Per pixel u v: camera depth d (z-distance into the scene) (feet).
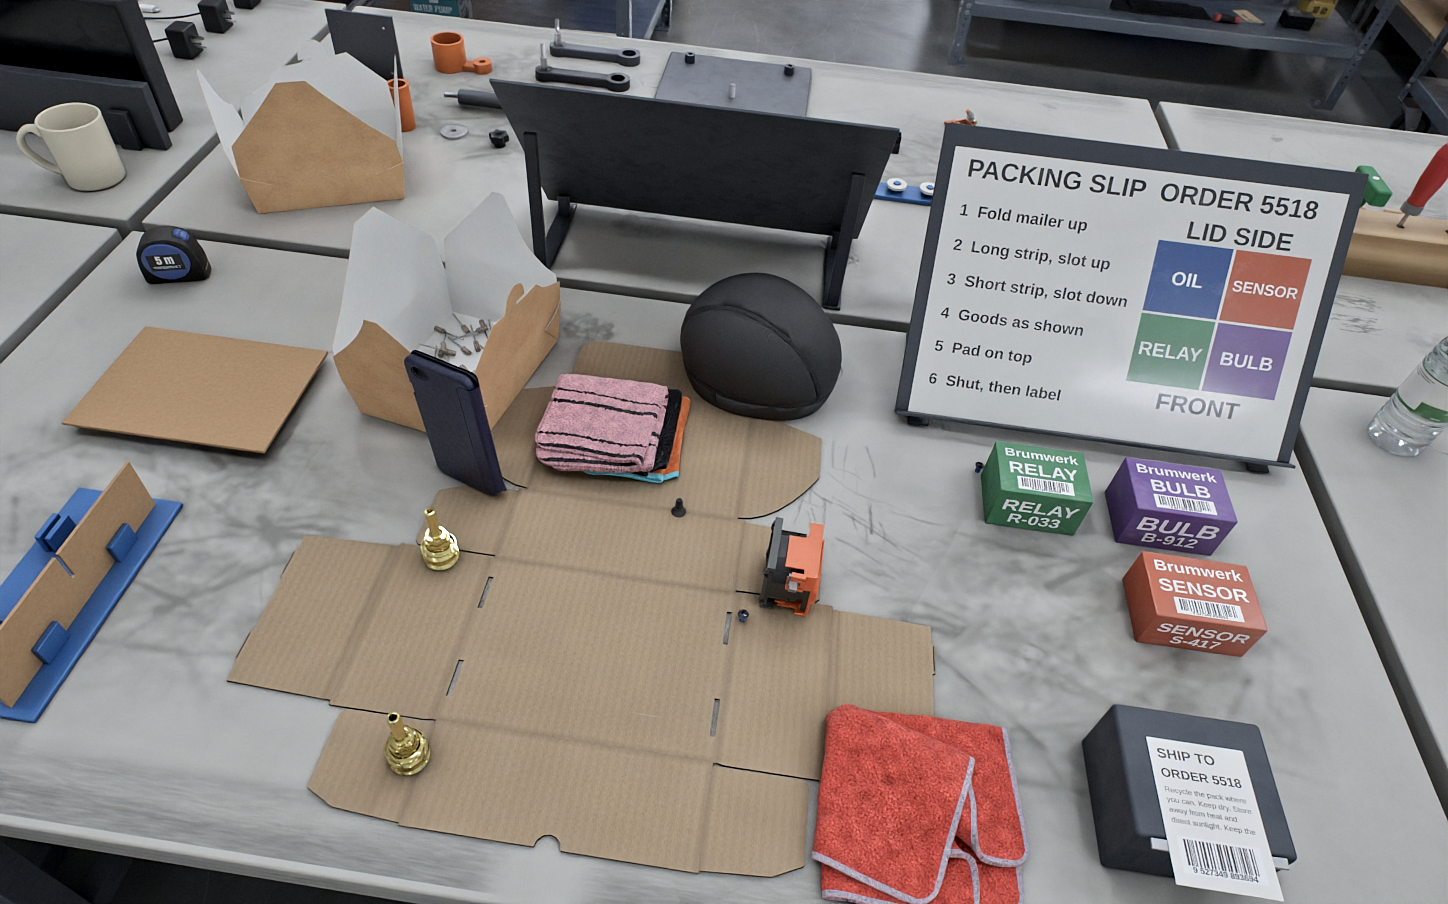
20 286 3.737
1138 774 2.357
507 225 3.455
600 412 3.296
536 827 2.399
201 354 3.445
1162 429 3.439
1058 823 2.505
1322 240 3.260
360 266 3.193
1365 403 3.767
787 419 3.469
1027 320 3.391
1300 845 2.506
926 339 3.432
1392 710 2.807
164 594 2.809
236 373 3.388
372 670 2.672
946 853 2.360
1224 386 3.390
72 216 4.112
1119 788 2.379
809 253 4.236
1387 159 5.209
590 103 3.336
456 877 2.313
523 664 2.715
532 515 3.092
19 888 3.645
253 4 5.607
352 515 3.057
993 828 2.457
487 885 2.305
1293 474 3.464
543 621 2.818
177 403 3.268
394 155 4.144
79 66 4.379
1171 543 3.147
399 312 3.453
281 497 3.090
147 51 4.342
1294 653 2.924
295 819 2.384
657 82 5.289
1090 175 3.270
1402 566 3.195
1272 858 2.233
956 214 3.330
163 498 3.056
